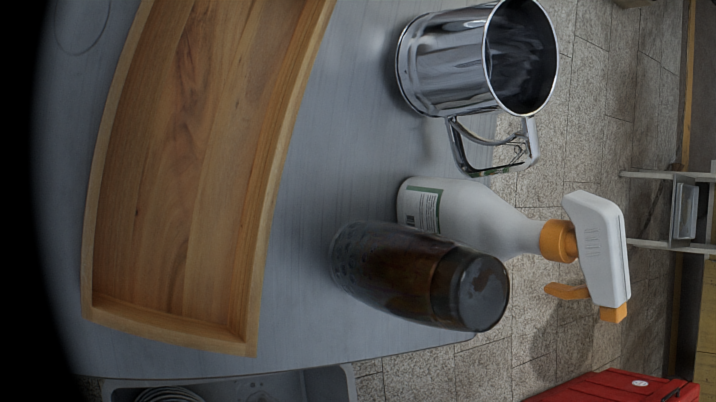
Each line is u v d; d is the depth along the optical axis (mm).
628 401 1815
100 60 170
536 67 478
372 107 416
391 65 433
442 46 398
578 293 386
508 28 475
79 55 150
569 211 373
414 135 464
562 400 1776
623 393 1921
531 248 392
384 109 429
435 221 416
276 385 536
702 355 2805
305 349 339
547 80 469
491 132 568
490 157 568
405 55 418
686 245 2539
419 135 470
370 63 410
